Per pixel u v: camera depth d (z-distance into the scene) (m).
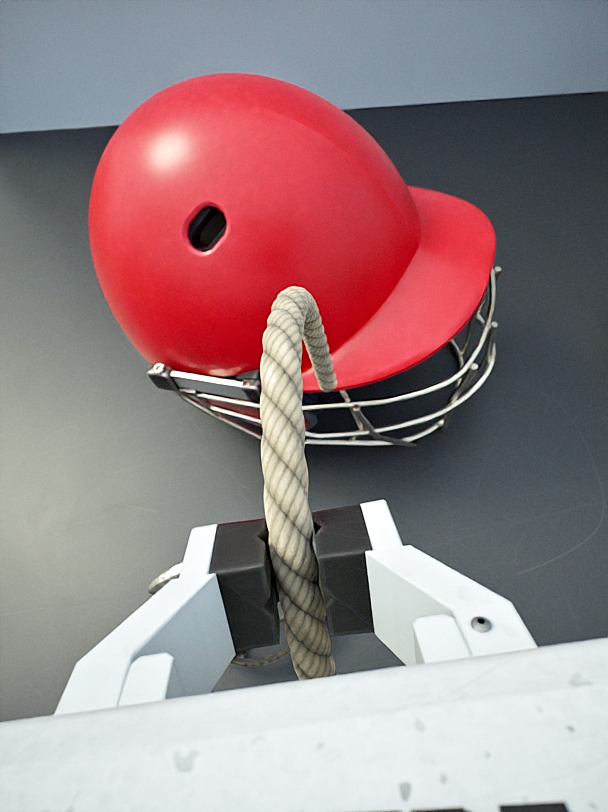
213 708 0.053
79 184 0.702
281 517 0.093
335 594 0.090
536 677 0.051
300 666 0.104
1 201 0.712
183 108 0.288
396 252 0.314
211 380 0.349
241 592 0.089
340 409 0.474
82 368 0.547
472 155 0.603
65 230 0.660
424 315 0.316
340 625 0.093
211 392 0.365
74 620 0.422
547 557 0.386
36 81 0.713
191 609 0.082
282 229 0.283
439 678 0.053
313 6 0.584
